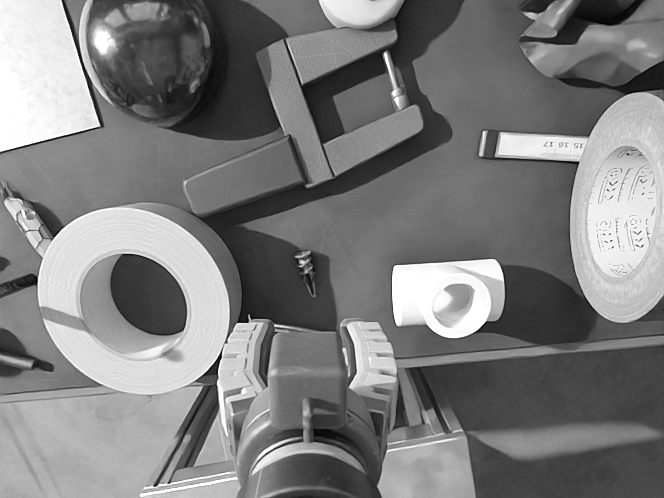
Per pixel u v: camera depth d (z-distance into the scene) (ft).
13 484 5.205
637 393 4.466
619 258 0.981
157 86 0.912
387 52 0.973
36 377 1.309
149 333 1.247
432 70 1.009
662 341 1.197
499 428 4.665
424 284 1.027
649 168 0.943
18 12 1.006
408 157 1.069
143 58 0.883
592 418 4.577
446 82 1.015
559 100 1.016
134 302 1.220
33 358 1.290
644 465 4.722
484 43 0.987
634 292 0.844
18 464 5.110
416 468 2.104
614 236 1.003
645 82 0.996
